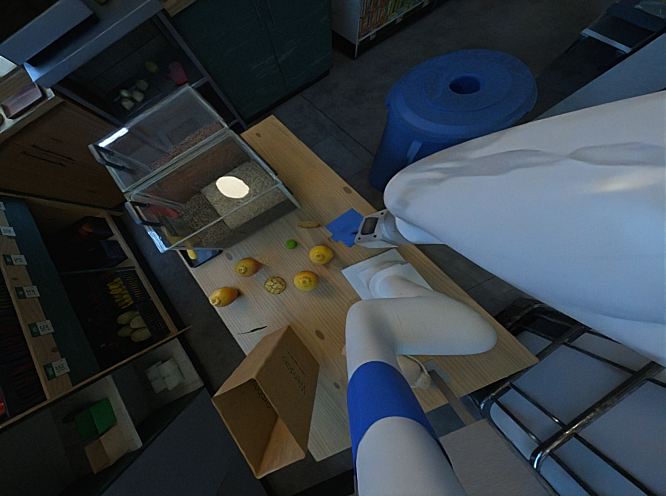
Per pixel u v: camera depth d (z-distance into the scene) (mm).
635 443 487
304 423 278
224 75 1142
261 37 1060
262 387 267
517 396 724
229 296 439
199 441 990
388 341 137
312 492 1065
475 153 65
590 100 752
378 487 55
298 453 251
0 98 859
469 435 235
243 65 1143
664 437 468
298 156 528
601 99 729
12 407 638
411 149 683
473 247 57
